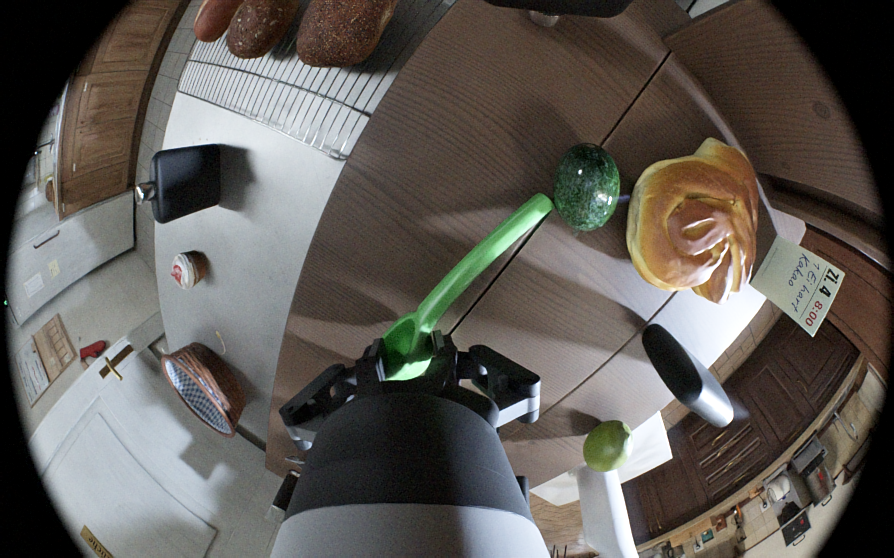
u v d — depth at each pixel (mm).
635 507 1393
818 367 511
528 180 172
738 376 1228
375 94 212
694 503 983
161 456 404
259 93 194
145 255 1457
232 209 286
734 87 70
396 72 199
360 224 201
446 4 154
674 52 92
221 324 398
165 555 195
